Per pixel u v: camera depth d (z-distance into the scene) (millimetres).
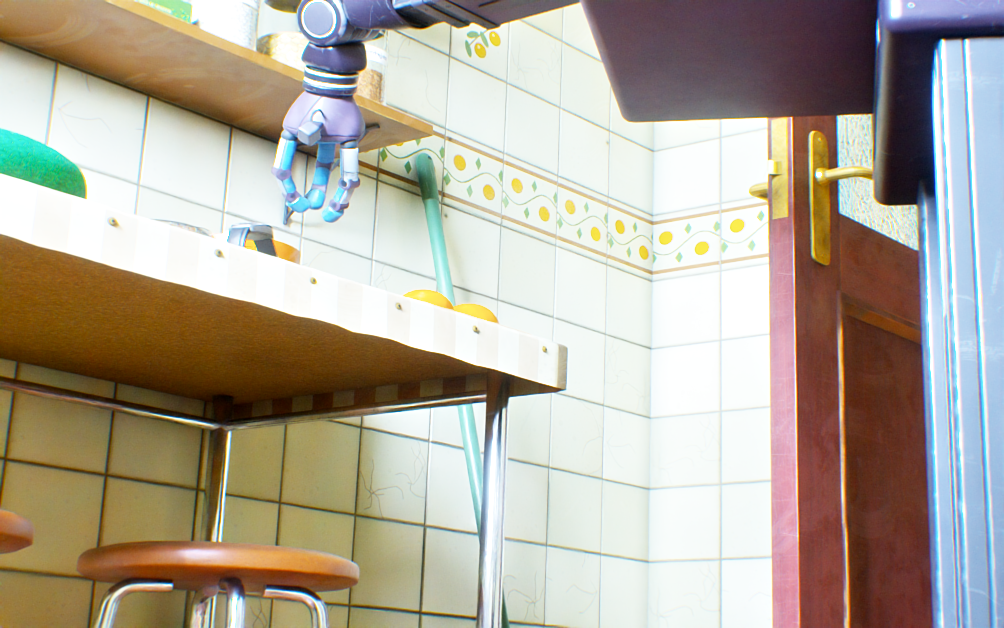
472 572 2705
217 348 1999
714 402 3085
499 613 1921
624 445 3082
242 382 2195
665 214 3267
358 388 2210
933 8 1299
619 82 1593
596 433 3022
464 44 2920
